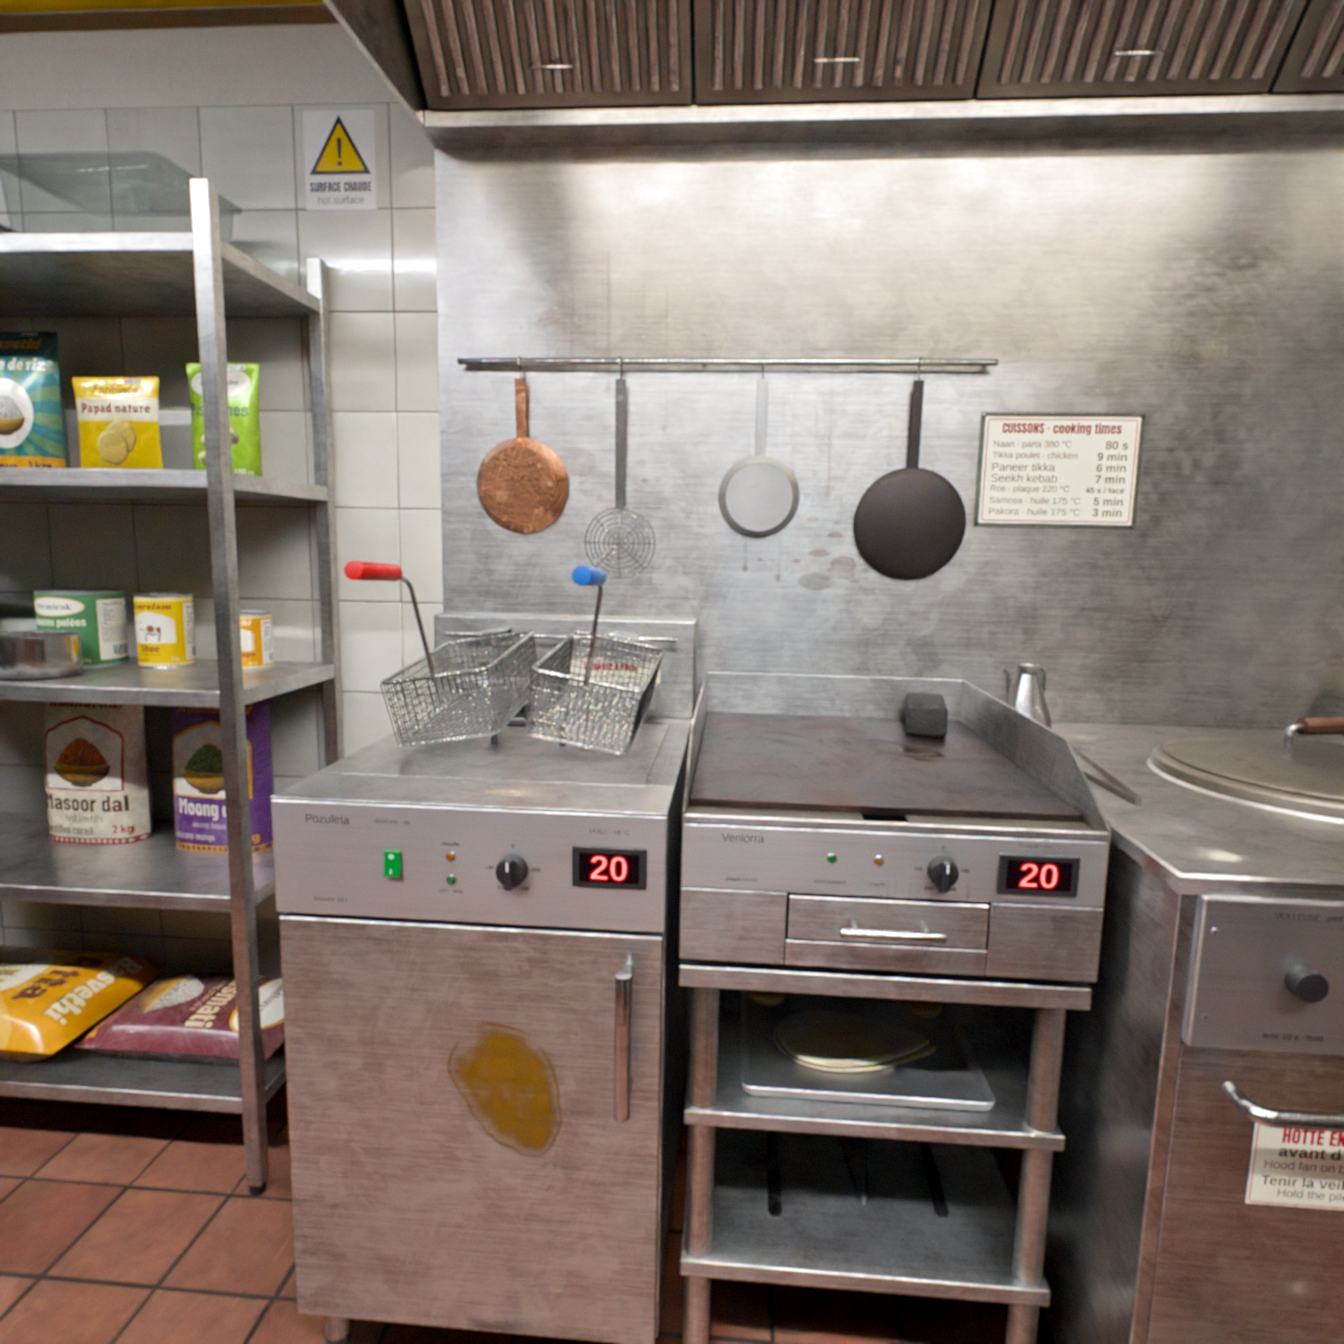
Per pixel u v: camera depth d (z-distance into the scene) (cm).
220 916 199.1
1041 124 156.9
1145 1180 98.5
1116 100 152.5
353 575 110.5
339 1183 121.5
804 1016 139.5
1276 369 164.5
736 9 145.2
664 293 171.6
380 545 183.7
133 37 173.2
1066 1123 121.6
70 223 179.4
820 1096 120.4
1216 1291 99.2
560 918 113.2
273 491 158.1
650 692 153.4
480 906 113.8
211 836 174.9
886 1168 140.7
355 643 187.2
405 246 174.5
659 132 162.8
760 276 169.7
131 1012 172.4
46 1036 165.9
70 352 183.2
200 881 160.0
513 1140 118.3
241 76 172.6
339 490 182.7
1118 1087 106.0
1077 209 163.4
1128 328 165.6
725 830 109.6
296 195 175.0
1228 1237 98.1
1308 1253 97.6
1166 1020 95.2
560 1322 121.8
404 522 182.6
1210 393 166.0
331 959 116.7
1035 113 153.8
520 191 171.1
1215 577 170.7
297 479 183.1
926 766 137.3
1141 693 175.1
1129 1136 102.7
